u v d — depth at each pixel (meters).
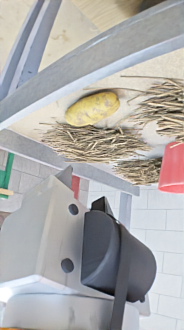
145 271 0.092
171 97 0.253
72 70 0.203
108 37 0.179
